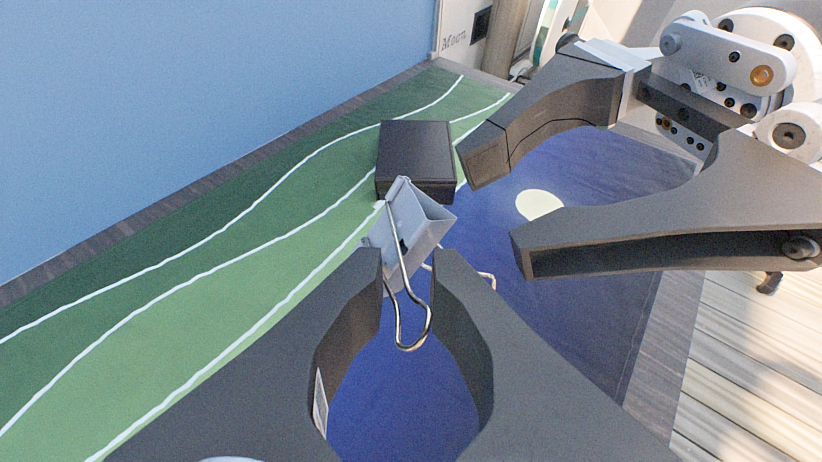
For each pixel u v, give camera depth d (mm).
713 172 89
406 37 737
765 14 94
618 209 94
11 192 353
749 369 1072
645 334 376
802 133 79
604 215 95
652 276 428
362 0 589
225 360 340
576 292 408
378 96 706
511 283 413
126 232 445
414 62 809
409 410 316
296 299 388
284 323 80
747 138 91
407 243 119
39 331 353
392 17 670
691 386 1032
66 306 372
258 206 484
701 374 1057
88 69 351
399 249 119
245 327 364
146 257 419
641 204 92
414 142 509
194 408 59
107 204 433
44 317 363
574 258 114
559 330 375
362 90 712
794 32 89
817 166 80
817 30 88
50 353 338
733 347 1120
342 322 87
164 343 349
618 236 89
